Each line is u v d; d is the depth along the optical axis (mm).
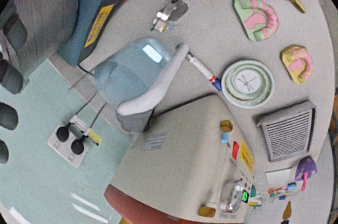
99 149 361
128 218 155
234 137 242
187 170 161
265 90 189
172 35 197
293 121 189
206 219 135
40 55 105
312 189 465
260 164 393
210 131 191
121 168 293
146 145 283
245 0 97
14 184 102
